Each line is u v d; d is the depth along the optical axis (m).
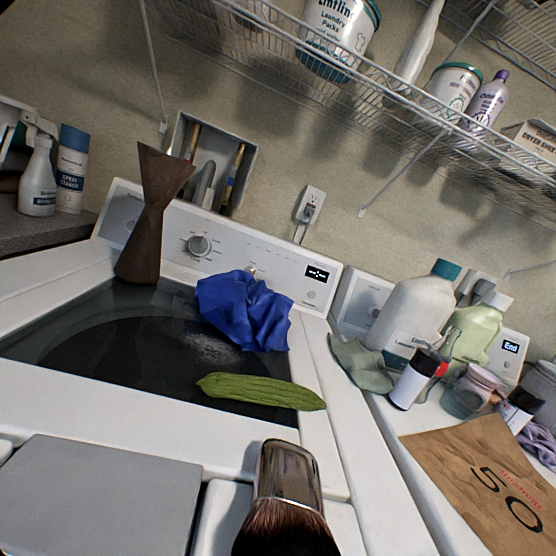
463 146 0.711
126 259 0.504
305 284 0.747
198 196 0.756
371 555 0.241
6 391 0.246
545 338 1.158
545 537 0.331
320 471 0.294
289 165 0.842
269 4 0.471
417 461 0.370
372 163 0.857
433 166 0.874
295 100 0.776
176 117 0.774
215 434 0.287
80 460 0.218
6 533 0.165
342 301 0.774
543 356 1.193
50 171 0.637
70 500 0.194
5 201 0.655
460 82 0.617
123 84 0.739
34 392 0.254
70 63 0.715
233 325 0.466
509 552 0.294
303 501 0.225
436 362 0.435
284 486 0.230
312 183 0.866
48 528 0.176
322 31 0.542
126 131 0.778
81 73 0.724
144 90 0.747
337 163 0.850
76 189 0.741
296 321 0.659
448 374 0.646
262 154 0.825
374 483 0.310
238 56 0.735
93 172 0.809
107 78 0.732
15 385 0.254
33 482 0.195
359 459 0.335
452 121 0.650
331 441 0.341
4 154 0.484
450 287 0.561
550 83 0.810
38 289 0.394
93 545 0.177
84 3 0.675
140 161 0.453
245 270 0.691
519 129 0.696
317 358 0.534
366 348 0.622
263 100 0.775
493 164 0.720
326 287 0.760
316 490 0.241
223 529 0.215
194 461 0.252
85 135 0.702
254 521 0.197
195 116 0.777
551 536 0.336
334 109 0.790
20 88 0.726
